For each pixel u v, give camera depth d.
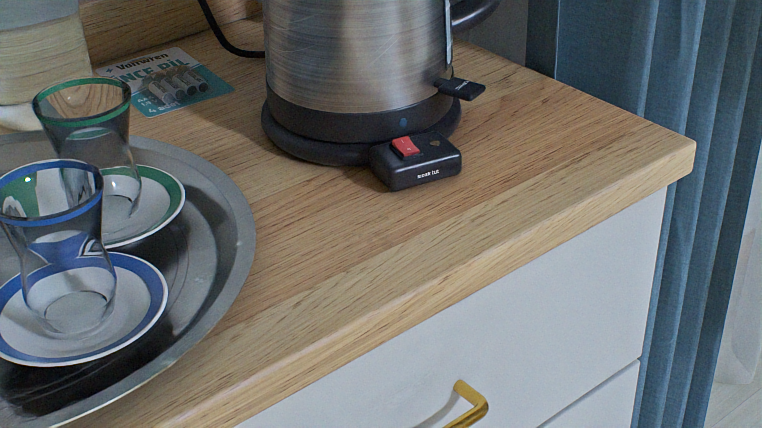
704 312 1.239
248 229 0.655
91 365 0.573
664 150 0.764
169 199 0.692
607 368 0.866
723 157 1.039
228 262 0.636
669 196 0.973
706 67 0.942
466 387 0.715
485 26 1.268
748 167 1.104
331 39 0.702
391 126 0.740
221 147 0.786
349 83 0.718
